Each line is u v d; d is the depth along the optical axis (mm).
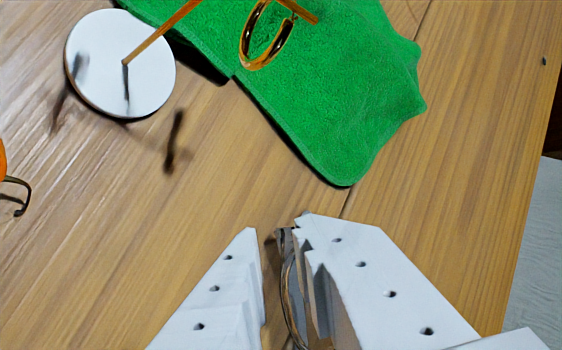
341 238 98
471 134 365
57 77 195
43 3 195
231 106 242
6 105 182
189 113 227
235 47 231
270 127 254
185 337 78
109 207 200
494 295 356
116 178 203
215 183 231
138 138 211
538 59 447
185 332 79
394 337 70
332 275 87
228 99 241
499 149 386
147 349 76
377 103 280
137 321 201
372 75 269
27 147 185
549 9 475
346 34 260
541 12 463
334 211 273
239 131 243
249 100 249
